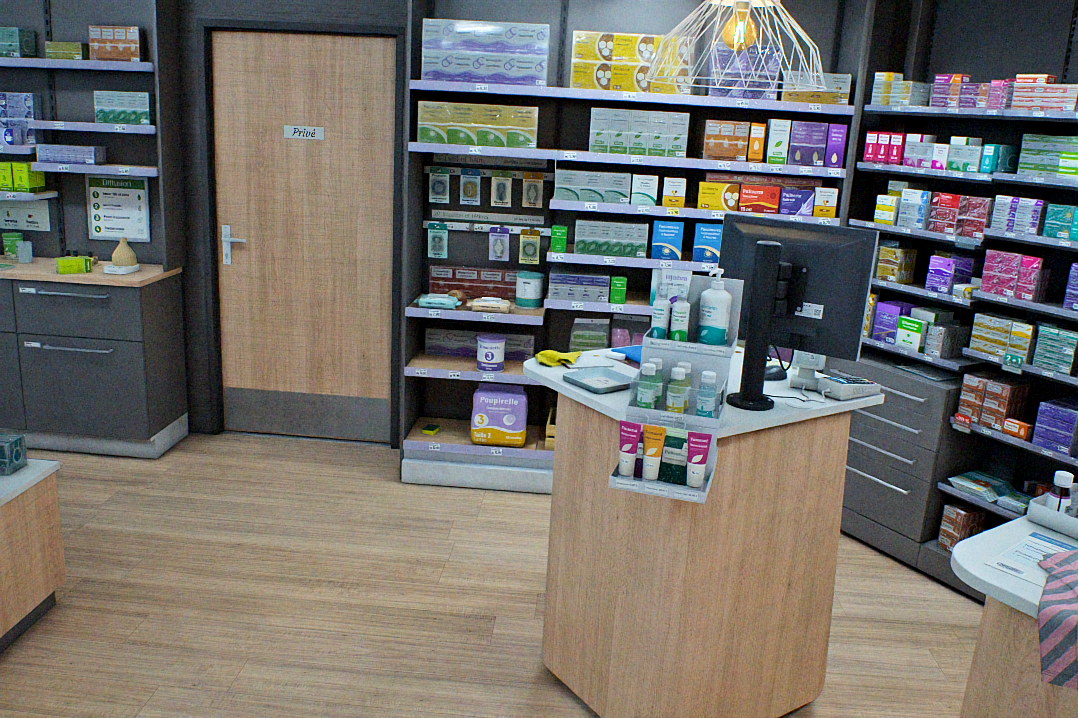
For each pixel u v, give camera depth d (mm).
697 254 3885
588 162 4171
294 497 3982
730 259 2387
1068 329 3384
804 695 2655
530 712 2624
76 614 2967
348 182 4353
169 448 4434
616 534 2417
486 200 4246
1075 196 3315
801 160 3755
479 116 3794
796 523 2410
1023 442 3215
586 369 2466
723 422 2139
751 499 2274
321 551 3511
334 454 4506
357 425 4674
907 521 3617
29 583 2807
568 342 4398
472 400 4506
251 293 4528
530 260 4189
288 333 4570
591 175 3828
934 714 2703
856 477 3824
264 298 4530
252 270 4496
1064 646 1323
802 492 2390
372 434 4681
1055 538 1595
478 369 4110
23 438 2846
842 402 2354
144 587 3165
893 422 3591
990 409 3326
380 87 4228
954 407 3465
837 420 2400
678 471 2015
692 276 2220
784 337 2338
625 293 3949
